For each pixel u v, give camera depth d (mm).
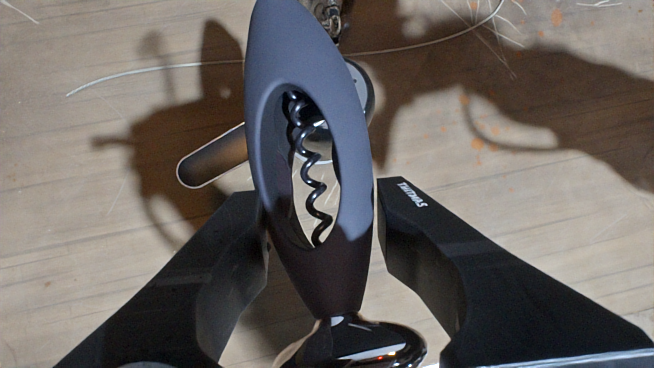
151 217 409
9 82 403
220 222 132
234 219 133
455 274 109
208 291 110
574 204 453
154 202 410
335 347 126
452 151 443
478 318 93
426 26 448
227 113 422
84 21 414
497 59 454
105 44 415
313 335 132
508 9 458
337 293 132
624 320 90
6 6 407
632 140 464
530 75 456
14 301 393
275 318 415
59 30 411
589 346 85
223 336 120
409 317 428
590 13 468
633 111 466
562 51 462
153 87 417
